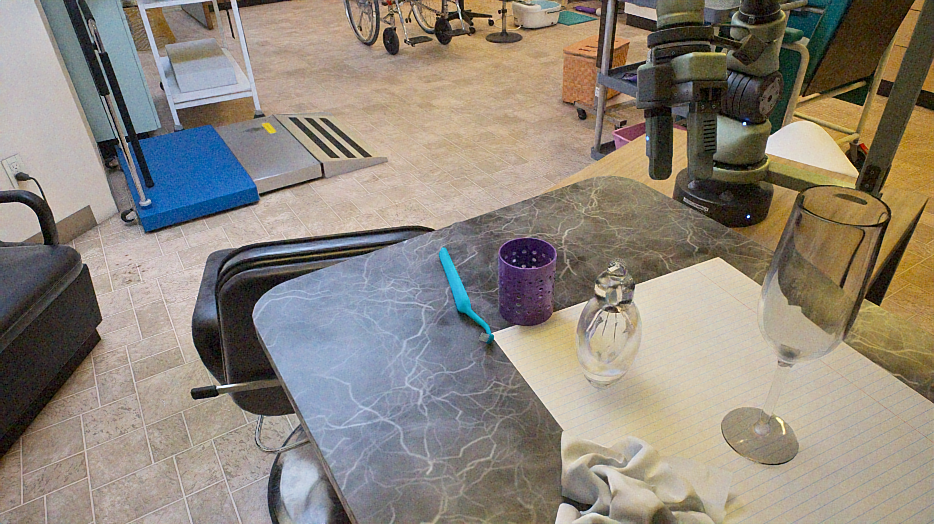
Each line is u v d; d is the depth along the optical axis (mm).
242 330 943
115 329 2111
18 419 1727
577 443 469
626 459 458
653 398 538
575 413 527
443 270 708
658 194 840
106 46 3035
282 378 573
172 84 3583
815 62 2370
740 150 1037
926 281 2199
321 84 4184
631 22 5188
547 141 3298
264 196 2877
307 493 1512
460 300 635
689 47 654
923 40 848
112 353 2011
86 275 1898
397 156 3197
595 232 765
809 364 567
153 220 2595
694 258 713
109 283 2336
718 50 2634
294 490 1524
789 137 2111
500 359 585
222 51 3759
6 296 1601
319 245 925
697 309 636
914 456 481
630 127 2796
